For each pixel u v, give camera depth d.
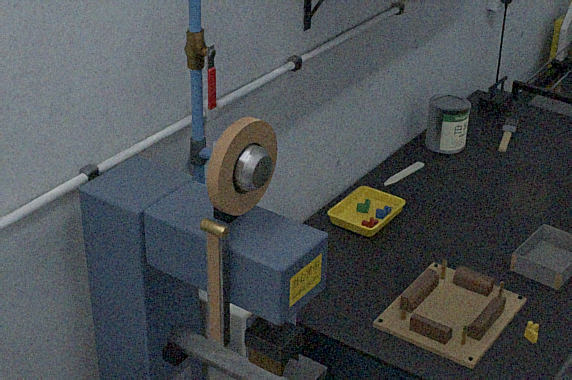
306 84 2.072
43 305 1.580
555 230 2.142
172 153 1.749
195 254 1.378
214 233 1.297
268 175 1.328
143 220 1.424
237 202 1.329
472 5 2.715
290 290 1.320
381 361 1.812
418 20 2.443
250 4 1.805
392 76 2.416
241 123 1.291
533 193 2.368
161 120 1.692
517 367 1.789
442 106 2.507
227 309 1.374
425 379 1.762
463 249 2.143
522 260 2.042
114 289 1.523
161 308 1.536
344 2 2.098
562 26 3.267
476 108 2.801
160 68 1.643
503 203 2.323
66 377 1.690
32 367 1.603
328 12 2.054
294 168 2.144
